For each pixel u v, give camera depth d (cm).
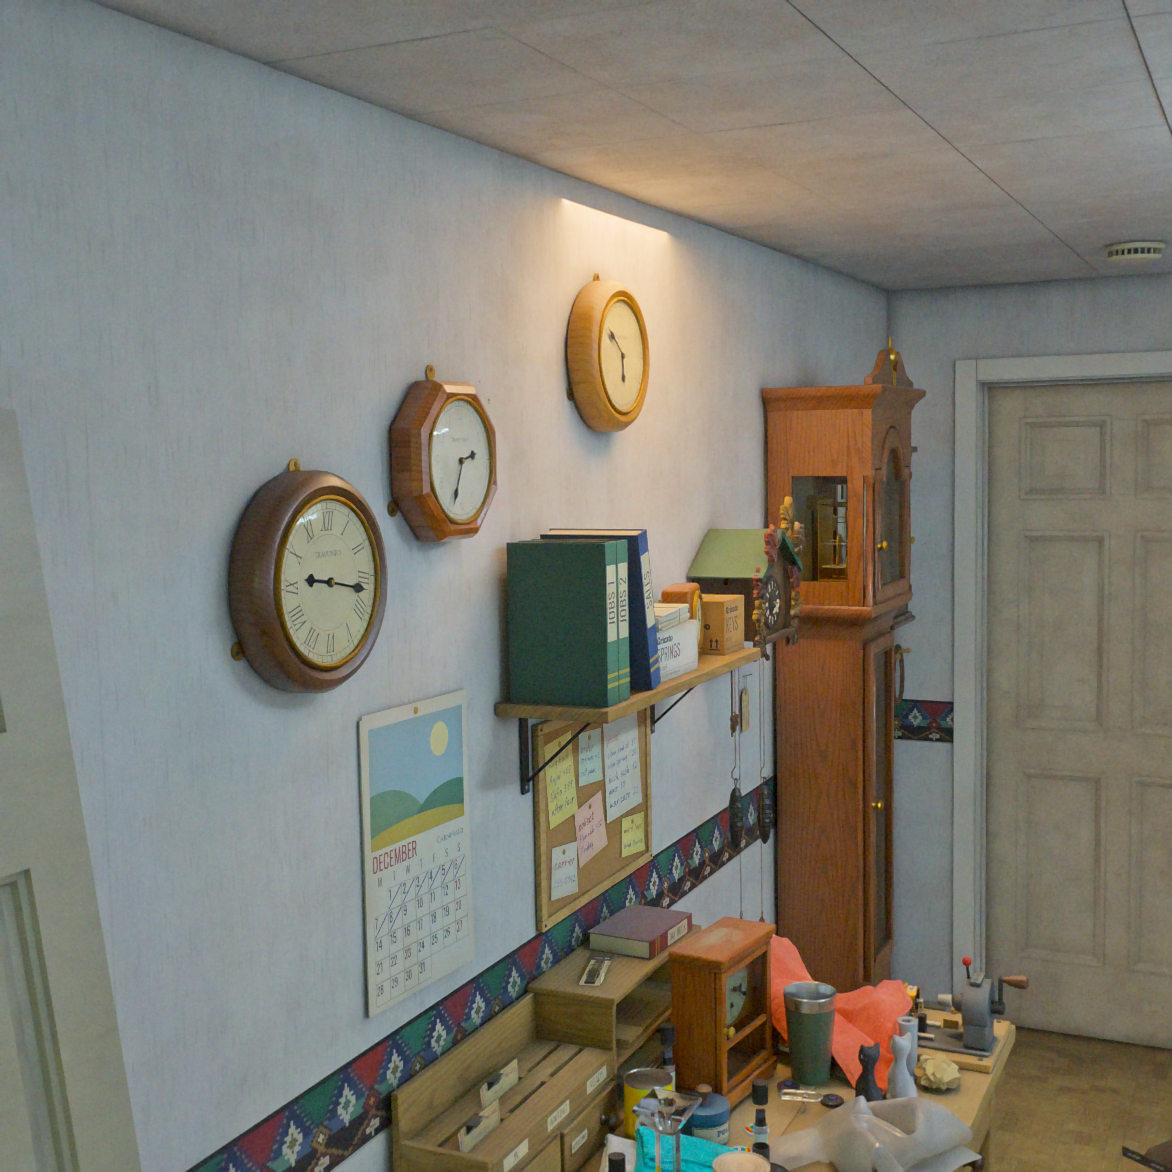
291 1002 178.4
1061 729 438.7
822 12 153.0
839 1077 246.9
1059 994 446.9
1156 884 432.1
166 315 155.7
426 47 163.4
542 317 234.5
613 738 260.8
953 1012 267.9
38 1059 128.2
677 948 234.9
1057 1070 423.0
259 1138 173.4
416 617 202.3
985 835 450.3
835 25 157.9
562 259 240.5
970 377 429.4
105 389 147.9
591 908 256.7
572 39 161.1
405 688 200.1
